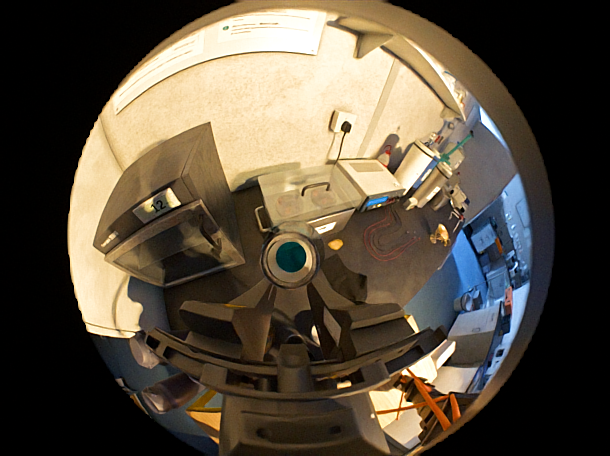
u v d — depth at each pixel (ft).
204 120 0.785
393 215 1.993
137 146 0.420
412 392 0.441
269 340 0.715
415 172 1.737
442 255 1.804
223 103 0.748
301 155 1.759
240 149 1.293
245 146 1.292
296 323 1.129
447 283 4.471
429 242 1.879
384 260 1.573
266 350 0.674
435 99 1.108
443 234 1.766
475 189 3.034
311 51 0.514
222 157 1.253
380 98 1.187
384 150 2.231
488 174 2.127
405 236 1.831
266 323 0.262
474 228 6.963
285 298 1.229
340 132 1.619
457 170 3.616
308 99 1.067
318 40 0.393
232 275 1.238
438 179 1.569
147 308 0.611
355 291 1.307
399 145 2.208
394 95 1.140
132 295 0.464
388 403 0.597
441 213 2.427
